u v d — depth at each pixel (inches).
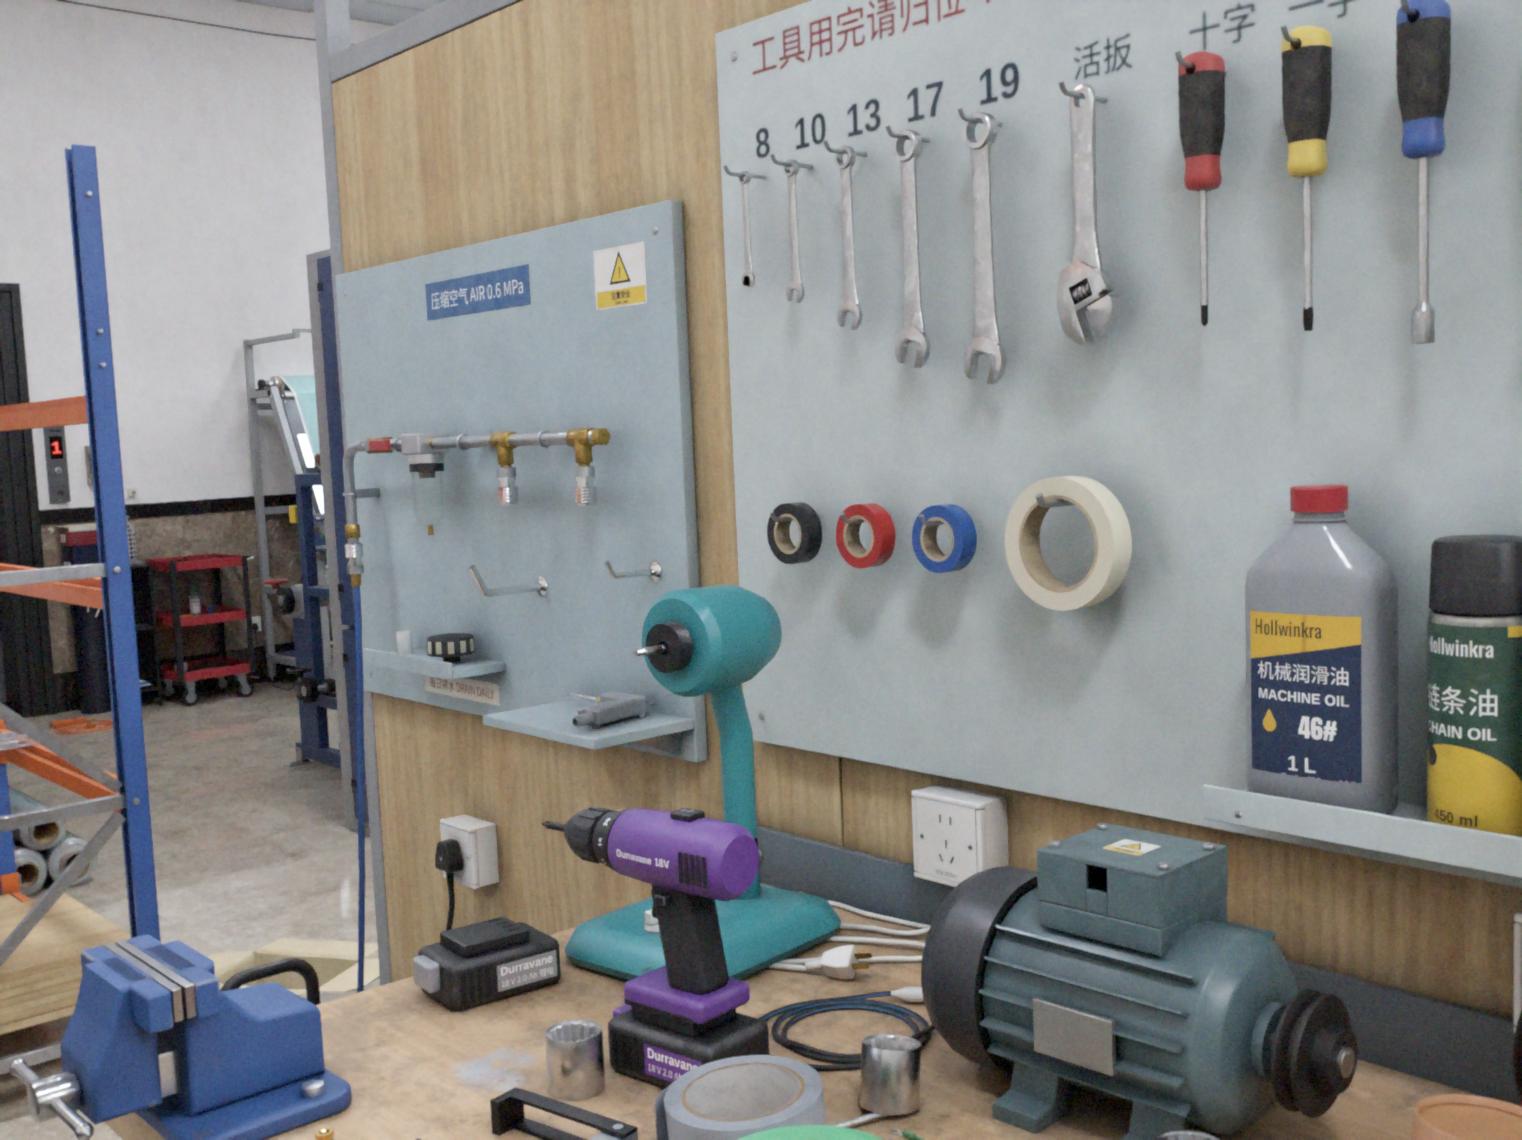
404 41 83.19
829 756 63.07
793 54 59.51
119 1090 42.38
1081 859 41.46
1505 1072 42.48
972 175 51.91
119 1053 42.34
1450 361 41.59
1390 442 43.07
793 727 63.32
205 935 167.71
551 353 74.13
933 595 56.72
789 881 64.68
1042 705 53.35
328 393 201.63
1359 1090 43.62
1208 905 41.51
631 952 54.36
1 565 151.72
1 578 120.28
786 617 62.99
